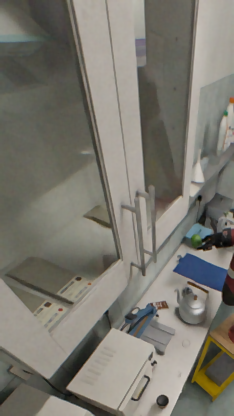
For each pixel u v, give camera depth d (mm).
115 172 343
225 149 1405
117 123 308
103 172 324
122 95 297
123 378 814
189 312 1160
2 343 276
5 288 251
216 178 1780
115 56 265
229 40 1043
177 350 1161
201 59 444
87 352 954
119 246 440
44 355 356
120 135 322
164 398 915
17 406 577
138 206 379
